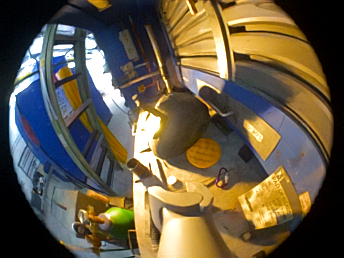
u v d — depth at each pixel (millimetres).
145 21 492
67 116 1430
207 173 340
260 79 132
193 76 469
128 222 260
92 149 2058
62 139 392
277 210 65
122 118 3106
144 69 775
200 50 306
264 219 88
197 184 156
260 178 236
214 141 418
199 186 143
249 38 97
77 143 1604
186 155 432
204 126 379
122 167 1572
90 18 183
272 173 129
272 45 61
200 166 357
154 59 737
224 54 188
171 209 93
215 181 306
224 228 162
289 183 67
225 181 292
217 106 344
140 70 773
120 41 564
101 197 517
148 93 922
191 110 347
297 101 60
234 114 253
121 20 414
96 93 2812
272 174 121
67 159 1177
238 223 155
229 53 182
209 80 329
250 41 101
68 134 400
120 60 673
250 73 152
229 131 445
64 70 1263
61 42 179
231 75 221
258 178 241
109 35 493
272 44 59
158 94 915
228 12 85
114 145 2121
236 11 67
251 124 190
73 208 204
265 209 103
